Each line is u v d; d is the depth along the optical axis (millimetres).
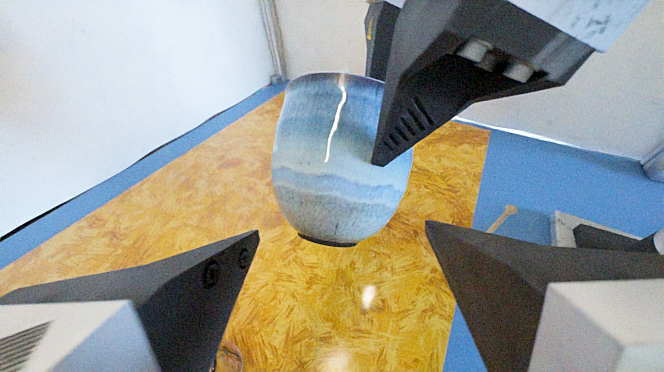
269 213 423
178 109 582
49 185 432
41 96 384
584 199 428
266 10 681
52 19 372
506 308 50
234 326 299
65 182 448
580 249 55
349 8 590
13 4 336
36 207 431
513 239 65
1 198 392
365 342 283
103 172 491
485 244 63
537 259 50
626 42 406
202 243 384
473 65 71
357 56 658
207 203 443
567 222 376
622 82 437
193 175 499
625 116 463
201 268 64
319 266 351
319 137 107
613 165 488
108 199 460
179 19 521
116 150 498
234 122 644
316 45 708
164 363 50
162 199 454
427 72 72
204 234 396
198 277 63
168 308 52
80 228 411
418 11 60
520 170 485
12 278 351
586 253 52
